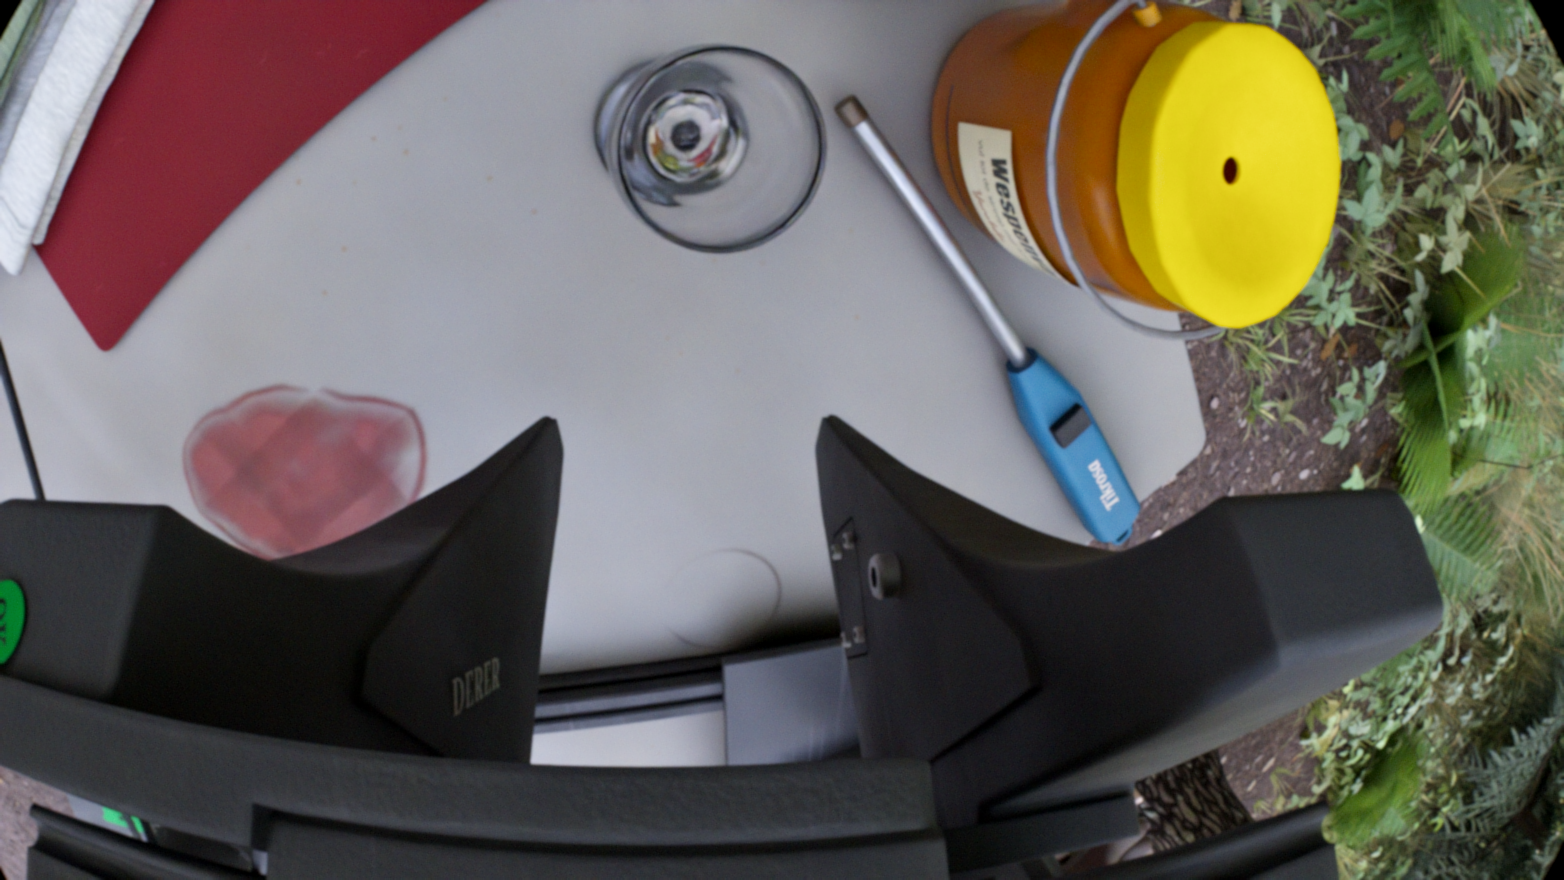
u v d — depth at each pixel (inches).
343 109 8.47
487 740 3.69
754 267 11.14
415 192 9.33
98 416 8.93
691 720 14.78
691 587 13.34
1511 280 41.12
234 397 9.68
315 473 10.57
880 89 10.38
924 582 3.55
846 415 12.64
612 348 11.12
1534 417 63.87
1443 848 136.23
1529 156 55.92
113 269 8.02
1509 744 132.68
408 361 10.32
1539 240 47.08
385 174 9.09
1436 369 50.10
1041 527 14.96
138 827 10.84
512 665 4.28
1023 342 12.92
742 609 13.84
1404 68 35.43
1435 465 52.58
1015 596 2.66
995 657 2.75
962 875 11.15
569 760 14.48
